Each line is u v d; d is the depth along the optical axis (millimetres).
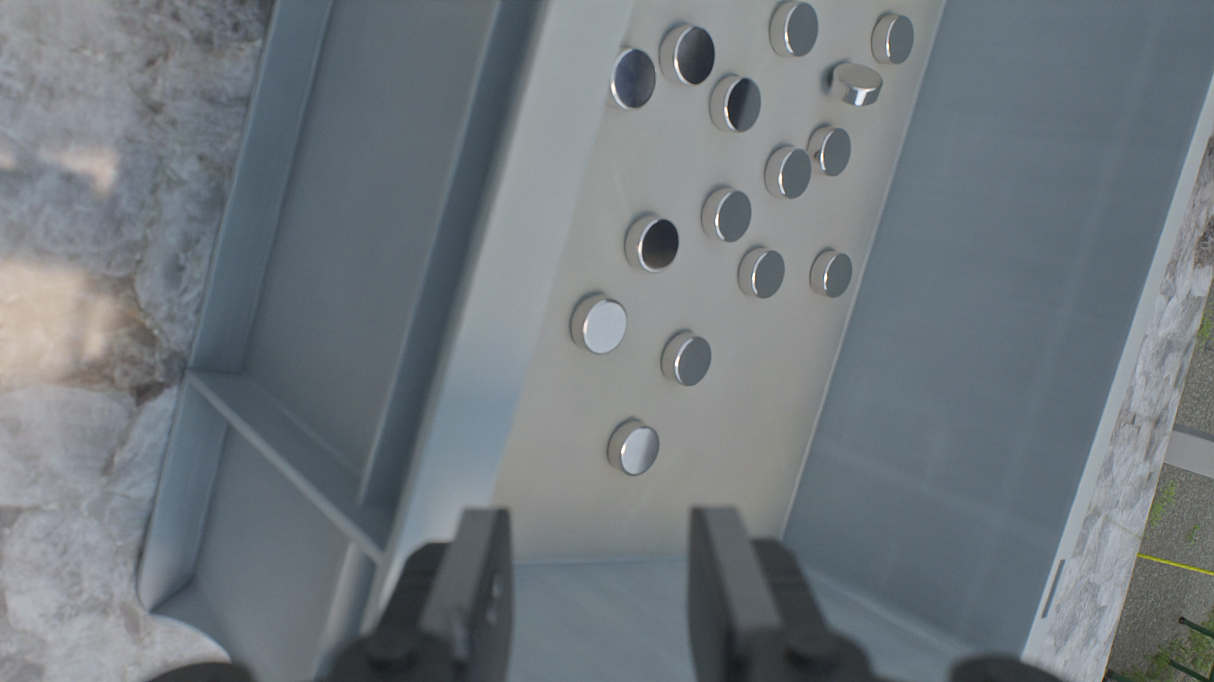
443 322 170
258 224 236
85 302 218
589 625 291
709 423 373
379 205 199
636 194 317
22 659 229
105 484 232
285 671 198
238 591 223
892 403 394
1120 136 340
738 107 327
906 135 408
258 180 233
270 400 224
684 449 367
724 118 325
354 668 90
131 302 225
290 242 231
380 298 192
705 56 310
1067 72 358
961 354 374
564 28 143
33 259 209
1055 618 705
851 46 370
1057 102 360
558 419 320
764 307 377
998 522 354
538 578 318
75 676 239
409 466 173
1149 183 330
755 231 361
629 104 295
